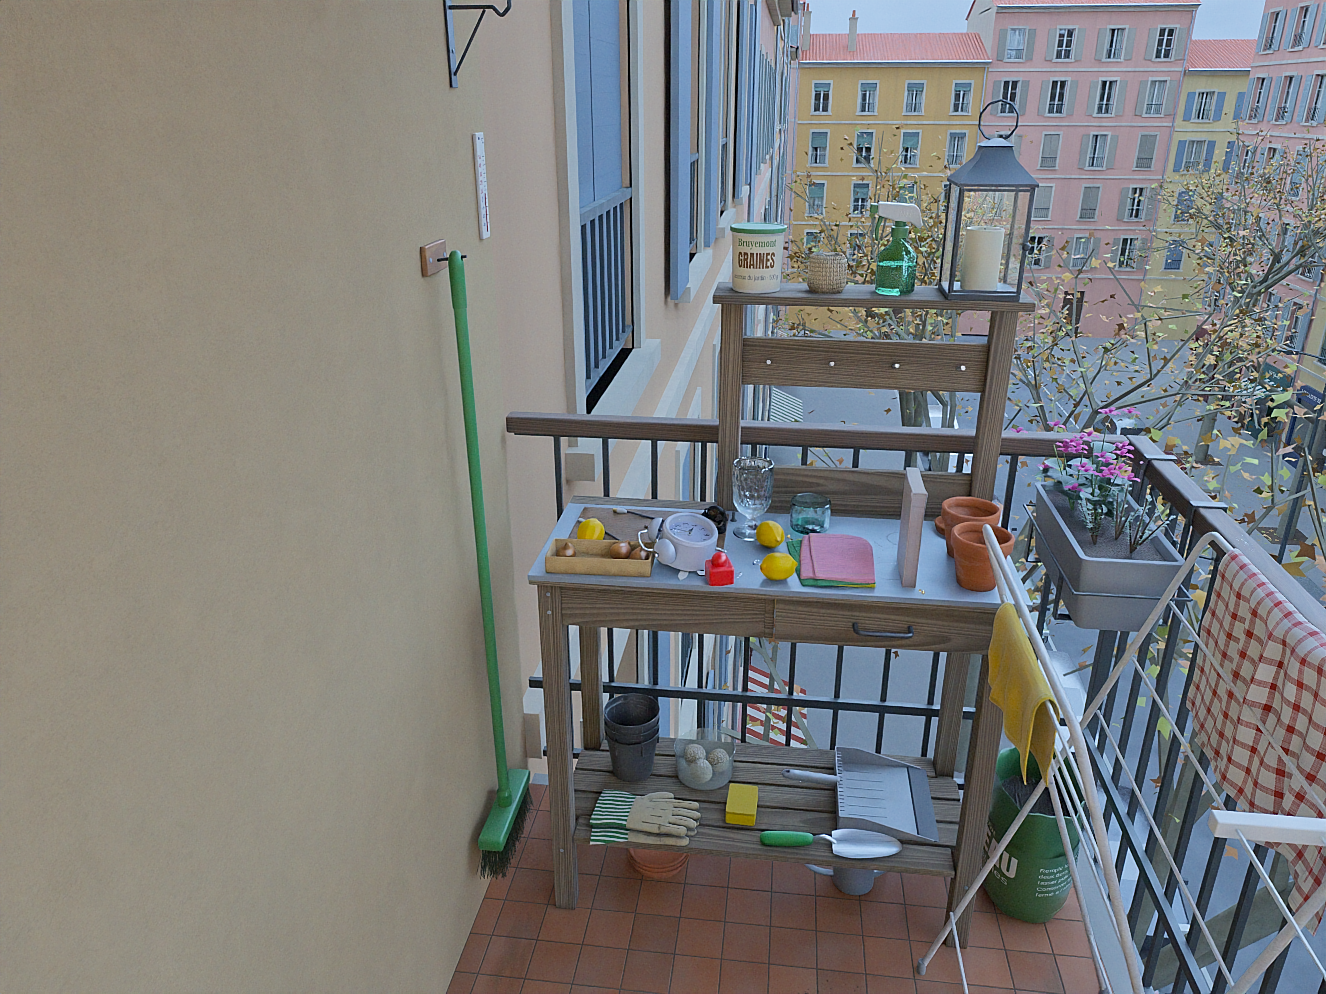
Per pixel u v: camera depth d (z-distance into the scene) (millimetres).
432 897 1839
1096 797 1089
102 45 862
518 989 1954
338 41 1301
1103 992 1926
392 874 1634
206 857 1084
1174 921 1707
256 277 1129
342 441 1370
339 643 1392
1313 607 1346
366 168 1405
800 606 1776
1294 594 1381
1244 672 1383
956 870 1977
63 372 834
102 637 899
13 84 766
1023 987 1959
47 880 844
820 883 2219
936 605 1727
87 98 847
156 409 960
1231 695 1407
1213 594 1503
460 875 2004
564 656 1907
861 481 2046
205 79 1014
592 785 2222
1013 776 2258
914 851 2027
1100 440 2012
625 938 2073
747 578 1794
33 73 786
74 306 843
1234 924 1502
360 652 1464
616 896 2182
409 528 1635
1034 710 1346
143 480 946
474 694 2040
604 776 2251
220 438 1072
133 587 939
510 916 2129
